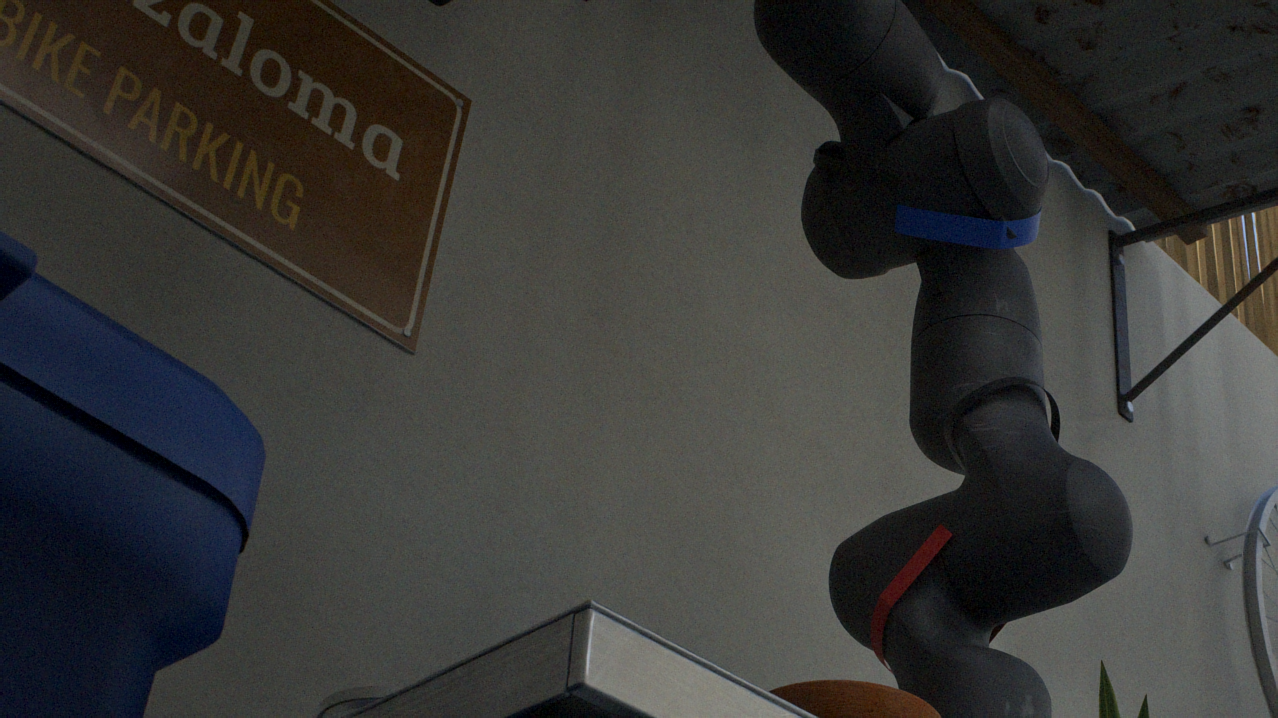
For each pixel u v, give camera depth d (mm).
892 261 1613
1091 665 2337
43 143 1340
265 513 1425
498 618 1592
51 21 1368
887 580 1485
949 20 2367
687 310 1920
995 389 1518
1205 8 2327
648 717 887
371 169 1615
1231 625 2671
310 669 1418
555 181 1815
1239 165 2621
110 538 674
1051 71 2487
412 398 1585
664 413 1845
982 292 1576
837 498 2028
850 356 2127
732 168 2056
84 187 1363
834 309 2130
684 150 1996
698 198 1991
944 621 1468
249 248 1479
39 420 658
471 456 1622
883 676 1997
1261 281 2537
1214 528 2721
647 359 1848
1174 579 2577
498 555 1614
